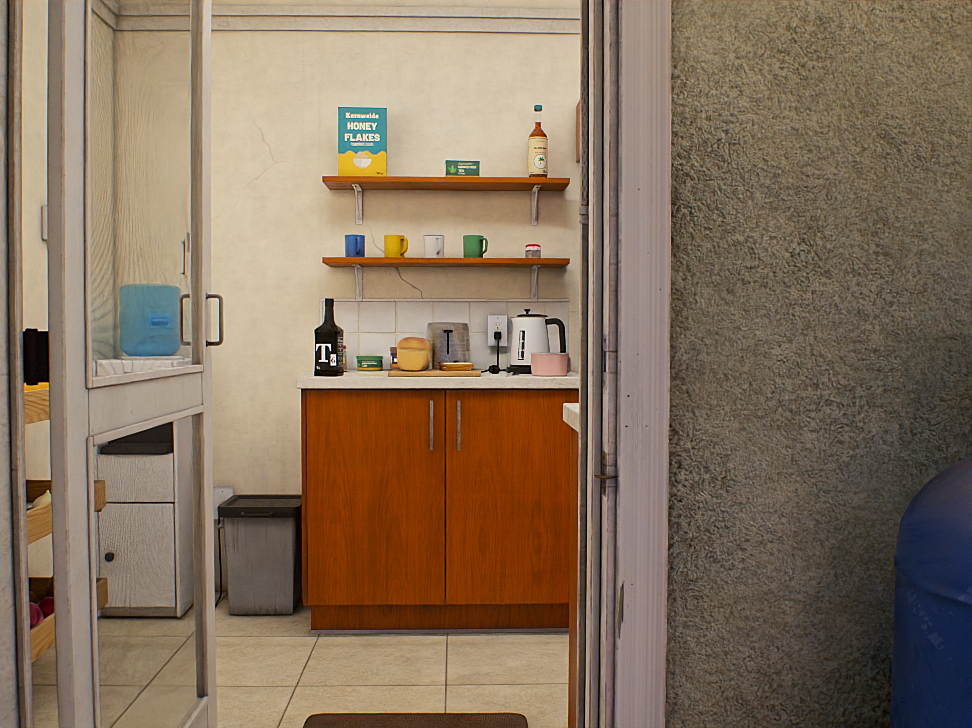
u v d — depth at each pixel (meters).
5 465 1.237
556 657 2.930
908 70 1.127
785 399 1.135
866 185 1.129
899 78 1.127
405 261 3.444
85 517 1.385
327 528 3.080
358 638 3.108
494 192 3.647
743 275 1.127
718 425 1.131
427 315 3.653
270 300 3.629
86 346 1.386
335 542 3.083
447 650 2.997
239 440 3.643
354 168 3.491
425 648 3.012
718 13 1.116
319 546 3.081
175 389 1.845
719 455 1.134
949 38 1.128
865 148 1.128
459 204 3.644
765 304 1.129
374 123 3.492
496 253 3.656
